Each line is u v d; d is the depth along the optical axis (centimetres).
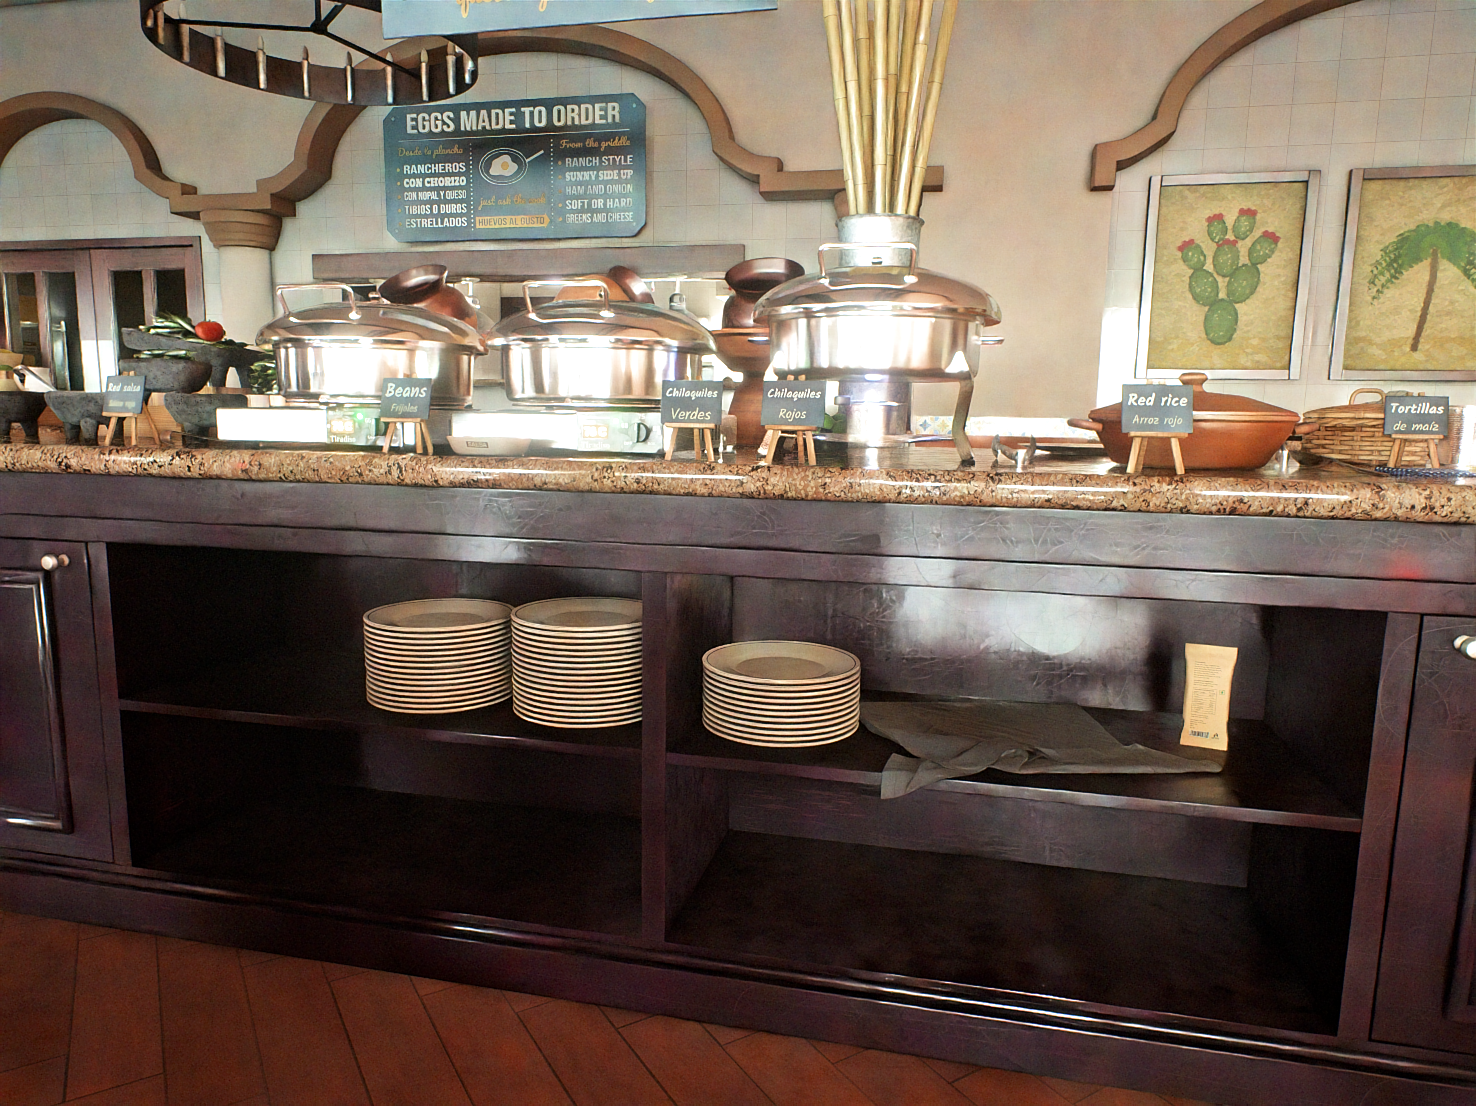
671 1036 155.6
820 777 151.0
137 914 182.9
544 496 152.0
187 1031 154.8
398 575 214.6
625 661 162.3
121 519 171.0
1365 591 129.0
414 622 177.1
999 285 526.3
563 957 163.4
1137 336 523.7
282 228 628.6
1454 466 175.1
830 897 177.0
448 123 587.2
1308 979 150.7
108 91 631.5
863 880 183.7
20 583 179.5
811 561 145.2
